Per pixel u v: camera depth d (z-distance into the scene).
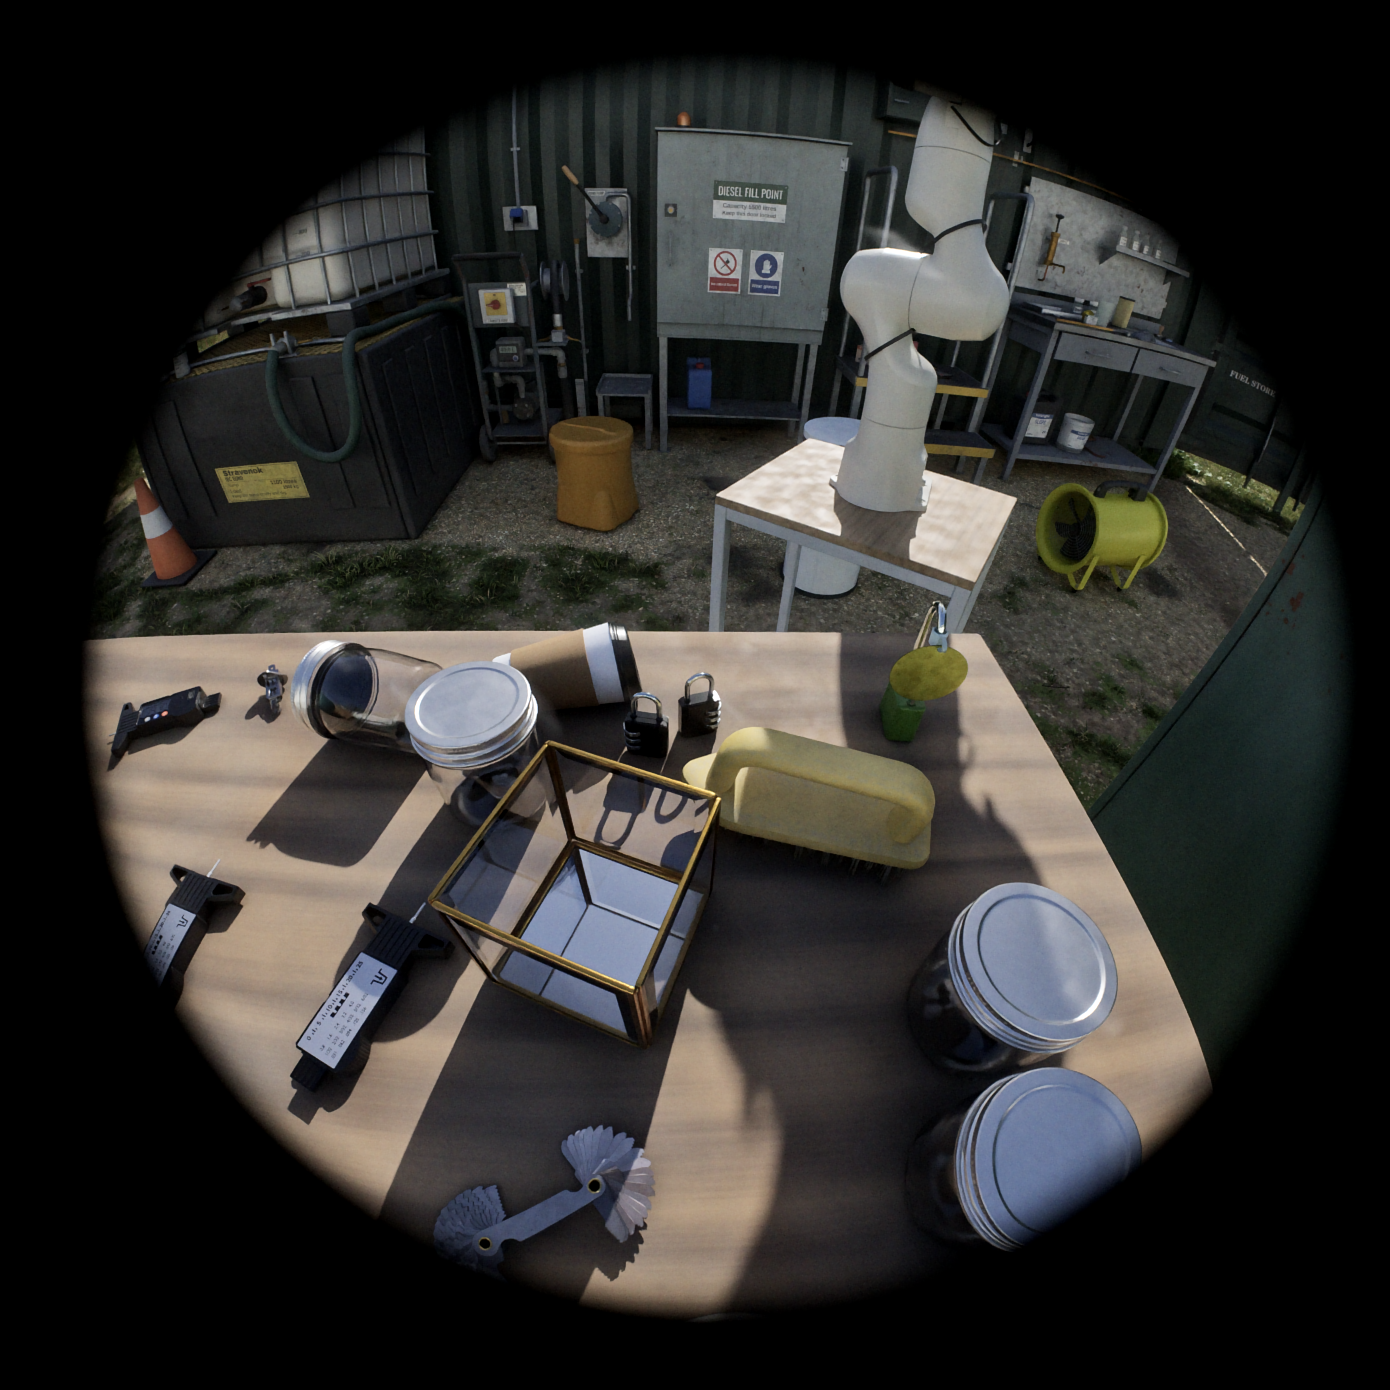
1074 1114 0.180
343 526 2.254
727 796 0.349
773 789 0.355
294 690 0.361
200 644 0.480
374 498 2.172
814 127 2.419
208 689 0.437
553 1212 0.207
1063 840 0.378
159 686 0.435
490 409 2.922
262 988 0.273
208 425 1.879
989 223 2.666
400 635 0.503
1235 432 3.417
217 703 0.418
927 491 1.009
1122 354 2.675
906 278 0.734
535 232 2.718
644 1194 0.218
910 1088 0.264
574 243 2.692
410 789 0.381
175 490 2.026
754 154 2.183
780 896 0.340
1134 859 0.709
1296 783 0.477
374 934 0.305
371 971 0.276
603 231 2.641
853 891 0.345
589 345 3.155
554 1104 0.251
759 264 2.510
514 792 0.271
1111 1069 0.267
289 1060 0.248
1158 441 3.657
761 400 3.334
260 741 0.401
